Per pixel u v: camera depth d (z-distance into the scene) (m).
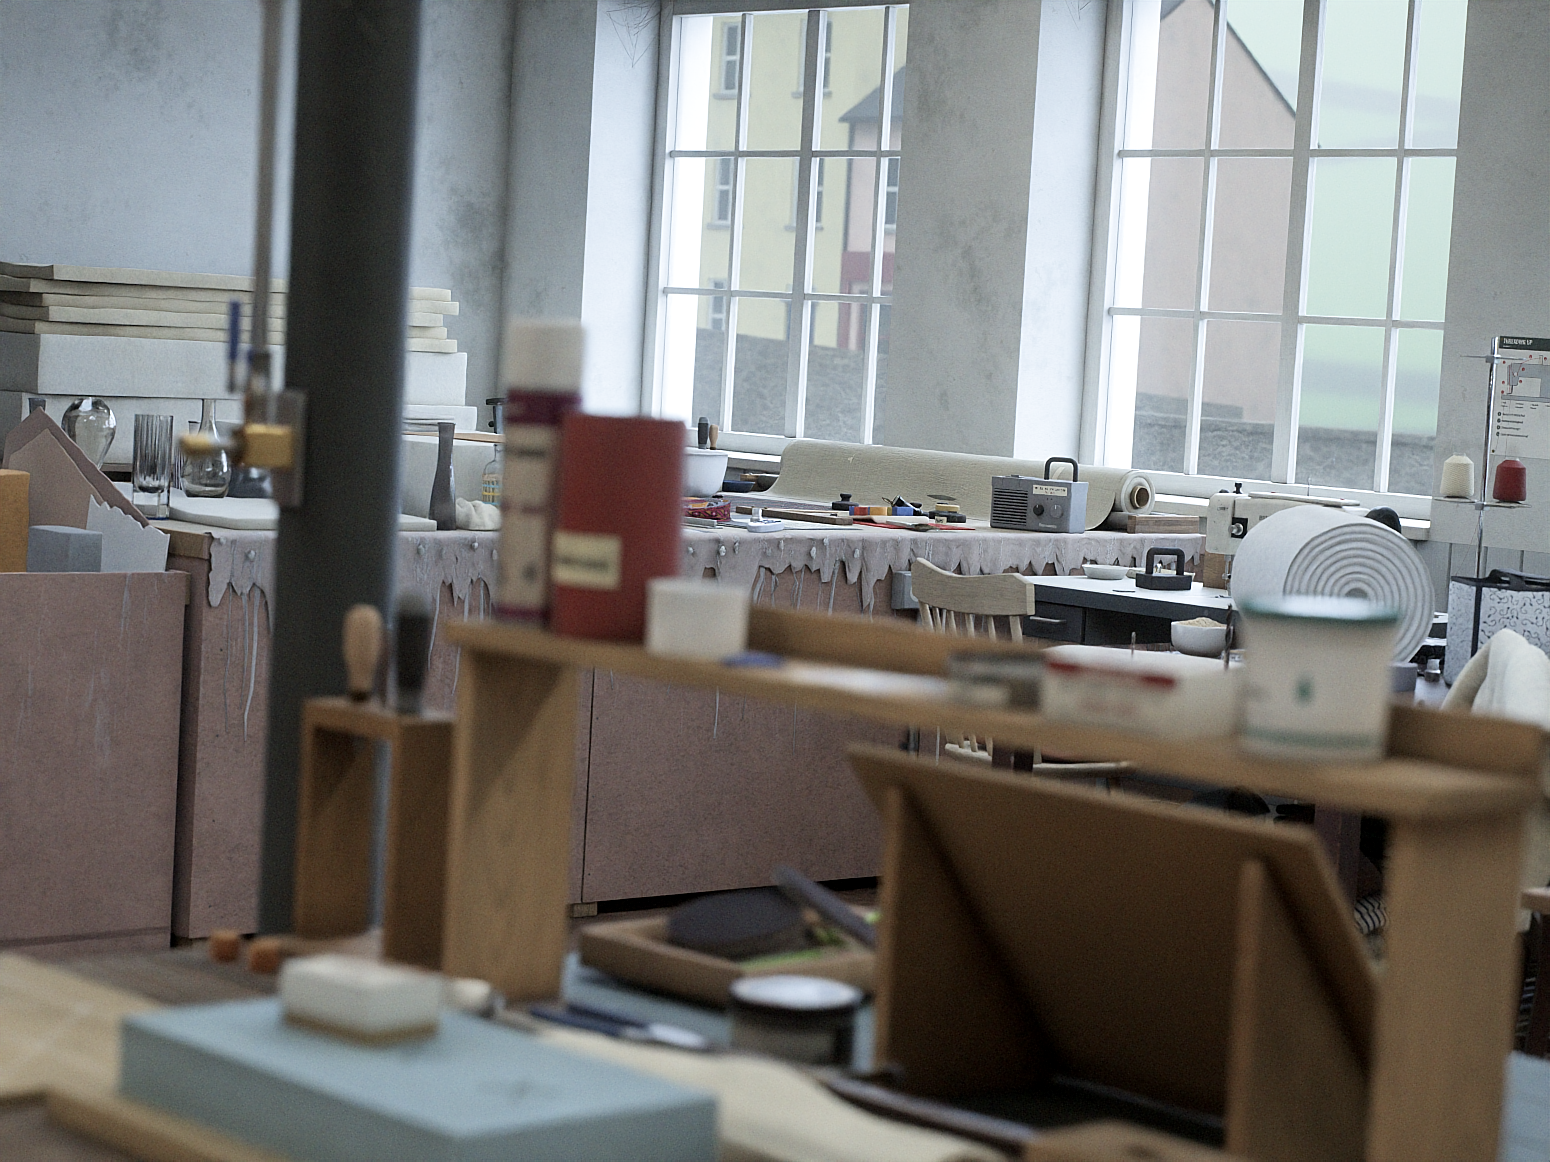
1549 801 5.614
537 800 2.662
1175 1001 2.476
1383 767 2.007
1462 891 1.967
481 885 2.634
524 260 11.537
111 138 10.588
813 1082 2.381
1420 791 1.917
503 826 2.642
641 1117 2.023
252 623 7.109
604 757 7.771
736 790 8.048
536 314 11.490
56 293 9.880
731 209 11.171
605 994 2.911
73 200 10.521
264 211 2.900
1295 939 2.291
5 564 7.293
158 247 10.734
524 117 11.530
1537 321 8.435
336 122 2.909
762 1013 2.662
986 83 9.871
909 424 10.126
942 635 2.355
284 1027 2.188
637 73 11.365
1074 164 9.853
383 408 2.943
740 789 8.056
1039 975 2.588
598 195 11.304
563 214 11.374
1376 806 1.940
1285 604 2.035
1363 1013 2.317
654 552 2.497
